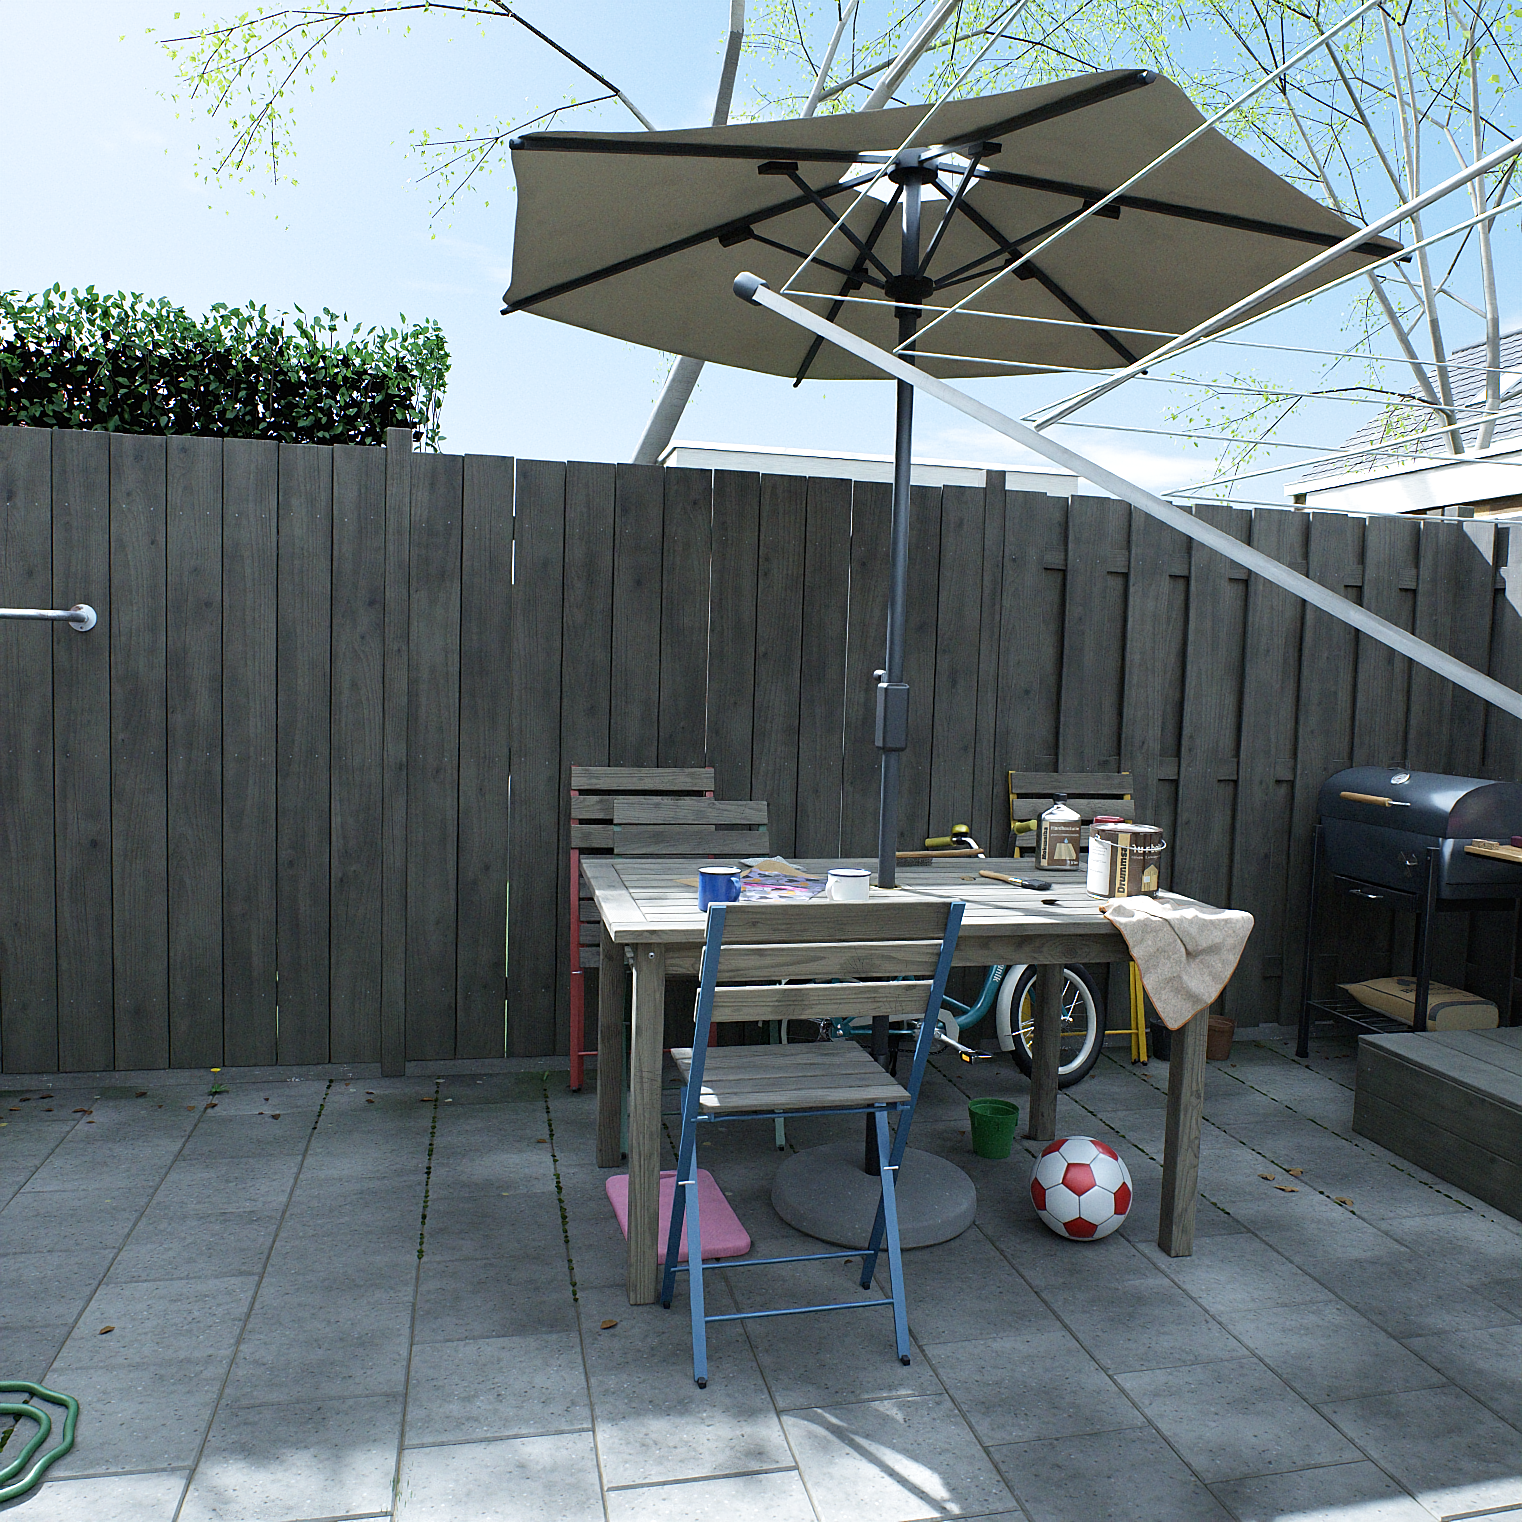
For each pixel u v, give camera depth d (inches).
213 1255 96.49
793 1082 86.58
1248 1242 104.44
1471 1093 115.35
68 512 127.51
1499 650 159.88
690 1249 84.01
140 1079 133.65
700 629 143.27
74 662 128.78
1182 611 158.30
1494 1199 112.35
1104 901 103.81
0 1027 130.03
